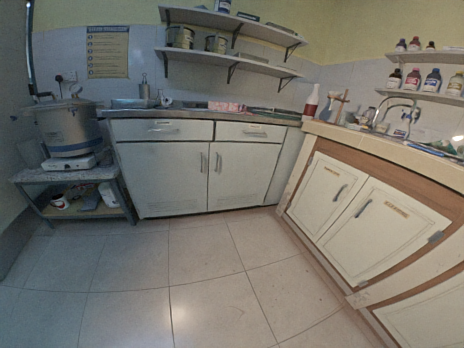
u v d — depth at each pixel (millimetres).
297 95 1278
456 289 171
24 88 534
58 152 550
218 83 1039
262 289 613
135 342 319
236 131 725
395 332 273
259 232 978
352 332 380
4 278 302
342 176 636
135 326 378
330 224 698
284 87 1199
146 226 902
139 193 756
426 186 325
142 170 689
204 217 1061
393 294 352
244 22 690
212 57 775
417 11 345
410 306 276
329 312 489
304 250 853
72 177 578
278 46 980
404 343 217
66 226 743
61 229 710
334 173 677
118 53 714
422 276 284
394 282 365
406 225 374
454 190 248
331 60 1057
